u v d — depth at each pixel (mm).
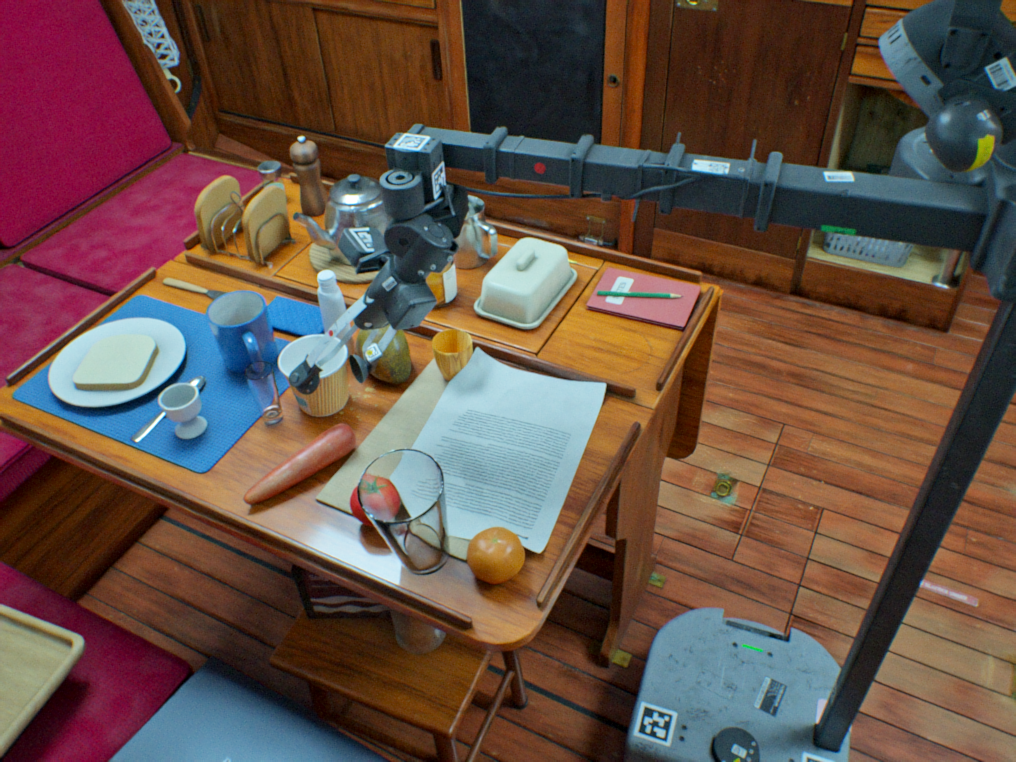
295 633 1289
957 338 2337
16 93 2015
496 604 943
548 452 1099
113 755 1148
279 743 1125
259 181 2253
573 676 1667
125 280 1953
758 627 1601
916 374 2241
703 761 1378
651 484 1518
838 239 2440
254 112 3122
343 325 1012
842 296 2434
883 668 1650
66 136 2127
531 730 1594
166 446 1140
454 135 950
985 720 1567
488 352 1240
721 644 1526
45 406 1209
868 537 1874
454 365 1169
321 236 1372
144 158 2327
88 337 1295
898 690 1618
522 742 1577
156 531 1978
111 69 2219
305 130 3044
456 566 982
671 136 2376
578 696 1637
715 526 1916
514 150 914
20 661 1170
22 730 1101
